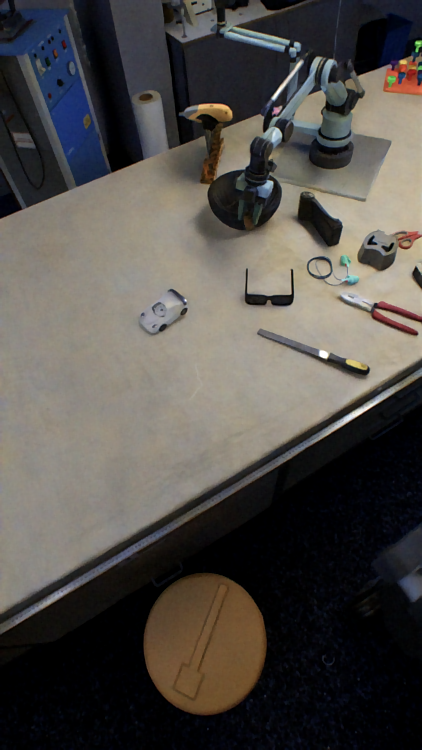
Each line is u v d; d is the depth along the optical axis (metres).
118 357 1.215
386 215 1.440
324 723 1.384
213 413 1.101
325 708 1.405
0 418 1.139
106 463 1.051
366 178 1.525
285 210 1.490
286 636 1.523
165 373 1.175
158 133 2.642
